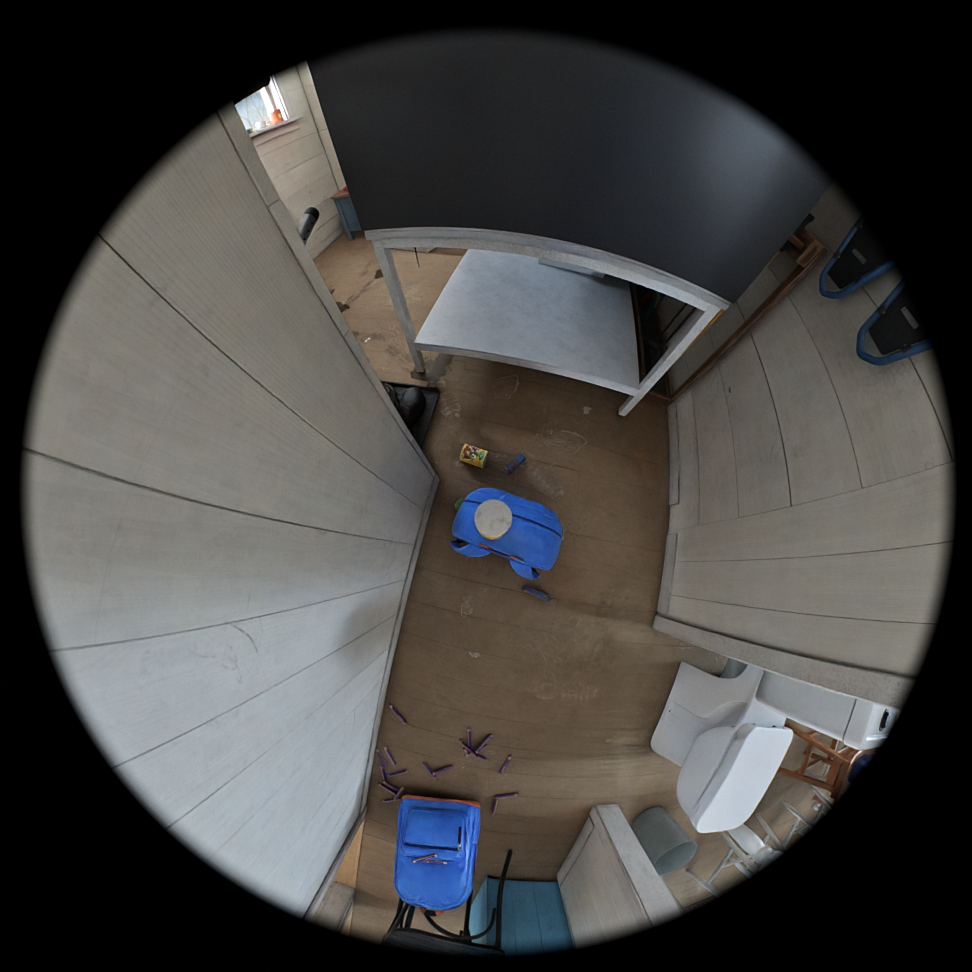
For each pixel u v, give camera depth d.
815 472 0.389
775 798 0.539
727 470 0.731
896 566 0.162
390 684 0.870
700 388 0.930
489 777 0.758
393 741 0.799
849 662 0.199
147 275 0.067
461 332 1.016
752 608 0.504
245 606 0.233
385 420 0.521
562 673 0.888
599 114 0.190
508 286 1.109
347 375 0.355
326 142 0.950
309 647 0.373
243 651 0.225
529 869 0.574
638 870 0.328
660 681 0.860
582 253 0.503
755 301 0.568
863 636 0.191
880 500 0.216
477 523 0.506
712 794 0.370
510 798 0.724
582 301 1.089
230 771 0.159
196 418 0.150
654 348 1.259
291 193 1.057
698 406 0.939
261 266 0.154
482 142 0.284
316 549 0.375
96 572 0.072
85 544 0.065
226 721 0.178
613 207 0.364
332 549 0.423
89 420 0.063
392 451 0.594
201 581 0.172
